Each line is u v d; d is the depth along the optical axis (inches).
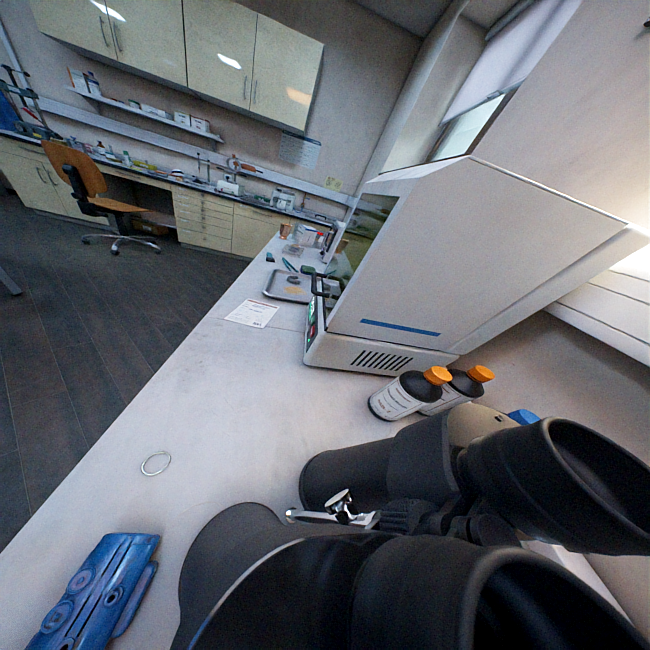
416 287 11.83
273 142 87.80
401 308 13.11
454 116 53.58
